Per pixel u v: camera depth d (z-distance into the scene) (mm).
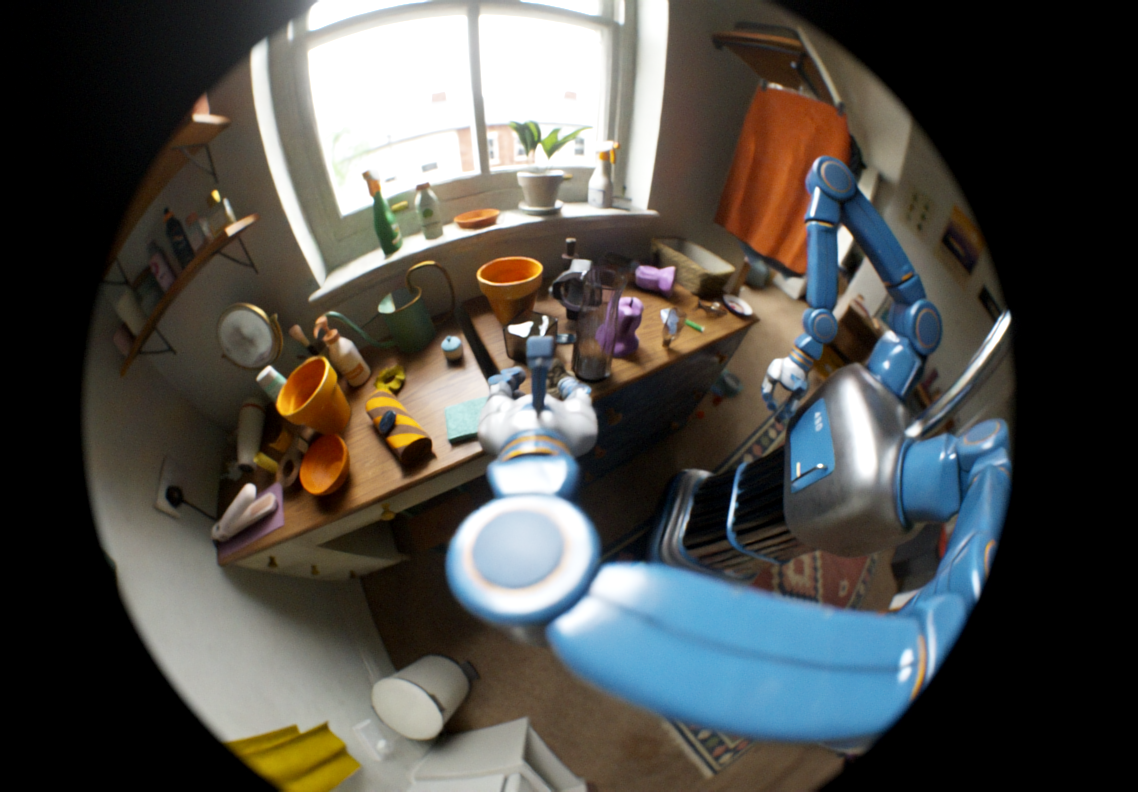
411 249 485
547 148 420
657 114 399
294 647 302
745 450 1209
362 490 379
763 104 225
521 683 649
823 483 286
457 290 654
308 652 337
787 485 397
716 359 755
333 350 424
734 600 64
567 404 231
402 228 531
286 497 351
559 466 147
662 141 480
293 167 224
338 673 376
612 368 518
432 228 488
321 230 399
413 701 364
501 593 82
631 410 679
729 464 1169
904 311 151
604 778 299
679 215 757
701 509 772
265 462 349
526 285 486
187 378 244
